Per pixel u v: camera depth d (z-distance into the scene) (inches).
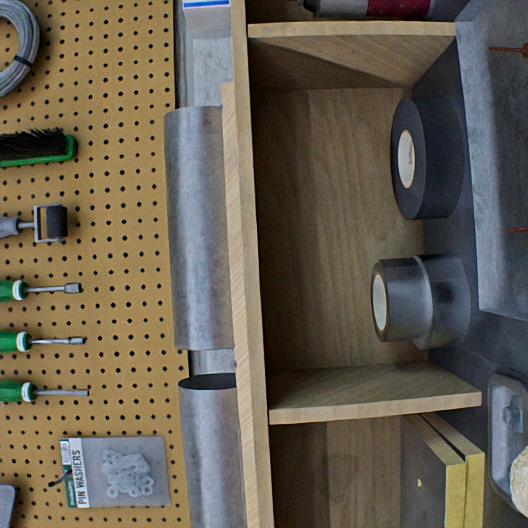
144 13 30.28
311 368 29.80
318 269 29.79
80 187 30.25
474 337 22.99
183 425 25.06
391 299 23.73
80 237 30.26
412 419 28.31
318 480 29.83
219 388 28.04
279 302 29.76
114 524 30.33
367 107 29.82
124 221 30.30
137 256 30.32
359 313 29.84
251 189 21.81
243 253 21.82
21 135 27.63
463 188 23.40
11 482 30.20
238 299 24.35
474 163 20.35
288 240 29.76
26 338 28.93
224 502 24.15
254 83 28.13
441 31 22.05
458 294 23.33
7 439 30.20
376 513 29.89
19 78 28.95
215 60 31.06
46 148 28.08
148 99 30.30
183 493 30.40
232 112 24.21
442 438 24.91
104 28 30.24
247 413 24.31
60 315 30.25
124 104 30.28
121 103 30.28
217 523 24.16
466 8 19.11
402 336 24.59
